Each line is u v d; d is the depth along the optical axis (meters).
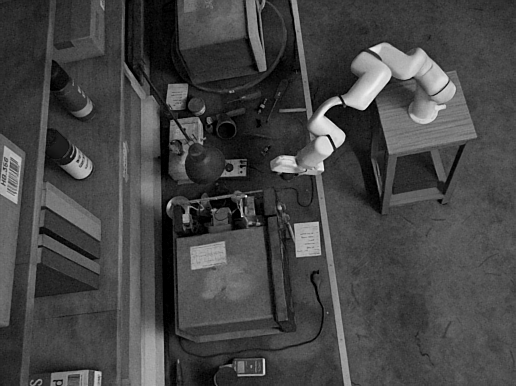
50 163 1.326
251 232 1.904
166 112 2.376
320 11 3.648
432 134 2.311
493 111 3.172
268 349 2.006
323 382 1.936
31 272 0.853
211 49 2.244
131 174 2.142
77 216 1.131
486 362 2.692
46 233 1.029
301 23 3.639
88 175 1.281
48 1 1.055
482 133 3.134
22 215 0.887
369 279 2.940
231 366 1.985
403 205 2.948
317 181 2.222
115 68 1.399
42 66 0.997
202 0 2.295
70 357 1.139
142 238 2.144
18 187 0.893
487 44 3.340
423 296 2.859
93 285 1.159
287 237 2.157
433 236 2.966
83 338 1.149
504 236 2.900
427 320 2.812
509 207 2.952
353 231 3.053
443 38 3.409
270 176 2.268
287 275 2.014
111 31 1.448
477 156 3.089
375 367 2.772
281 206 1.966
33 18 1.045
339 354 1.962
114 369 1.113
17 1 1.069
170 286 2.167
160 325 2.063
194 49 2.234
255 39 2.180
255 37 2.170
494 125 3.139
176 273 1.911
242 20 2.220
